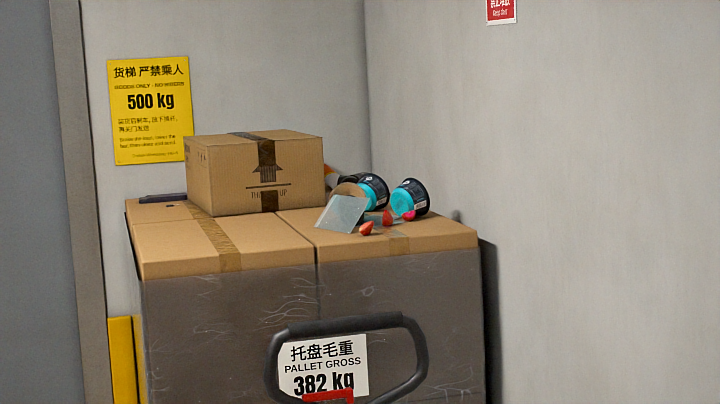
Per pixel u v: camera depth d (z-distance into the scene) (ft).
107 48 11.662
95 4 11.580
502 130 8.362
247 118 12.102
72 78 11.576
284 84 12.154
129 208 10.970
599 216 6.847
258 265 8.215
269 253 8.224
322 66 12.231
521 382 8.420
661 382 6.249
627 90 6.350
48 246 12.181
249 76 12.052
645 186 6.236
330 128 12.337
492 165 8.640
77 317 12.348
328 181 11.587
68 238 12.222
